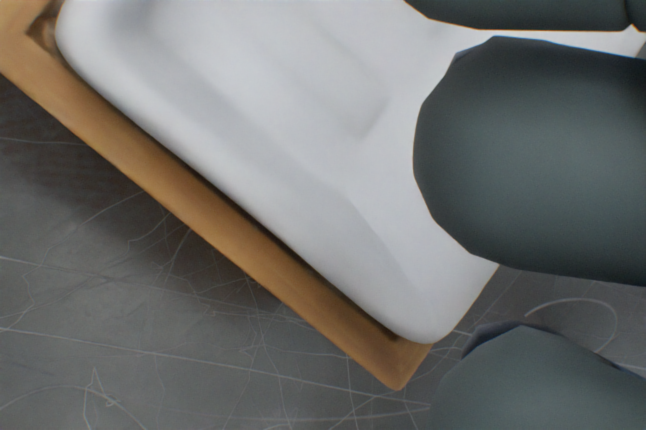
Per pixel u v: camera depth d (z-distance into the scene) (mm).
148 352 290
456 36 287
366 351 269
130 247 286
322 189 270
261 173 243
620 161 148
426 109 160
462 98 155
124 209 285
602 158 149
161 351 291
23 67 236
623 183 148
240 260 256
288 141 273
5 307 276
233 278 297
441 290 263
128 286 287
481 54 158
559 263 156
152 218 288
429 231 269
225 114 253
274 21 267
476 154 152
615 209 149
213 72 265
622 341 344
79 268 282
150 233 288
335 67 274
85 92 241
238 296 298
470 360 167
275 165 254
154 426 292
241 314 298
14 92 273
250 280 299
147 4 251
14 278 276
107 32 228
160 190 248
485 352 167
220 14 264
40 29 240
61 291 280
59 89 239
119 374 287
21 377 278
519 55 155
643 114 149
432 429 167
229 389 299
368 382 314
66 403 283
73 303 282
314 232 247
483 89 153
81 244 281
